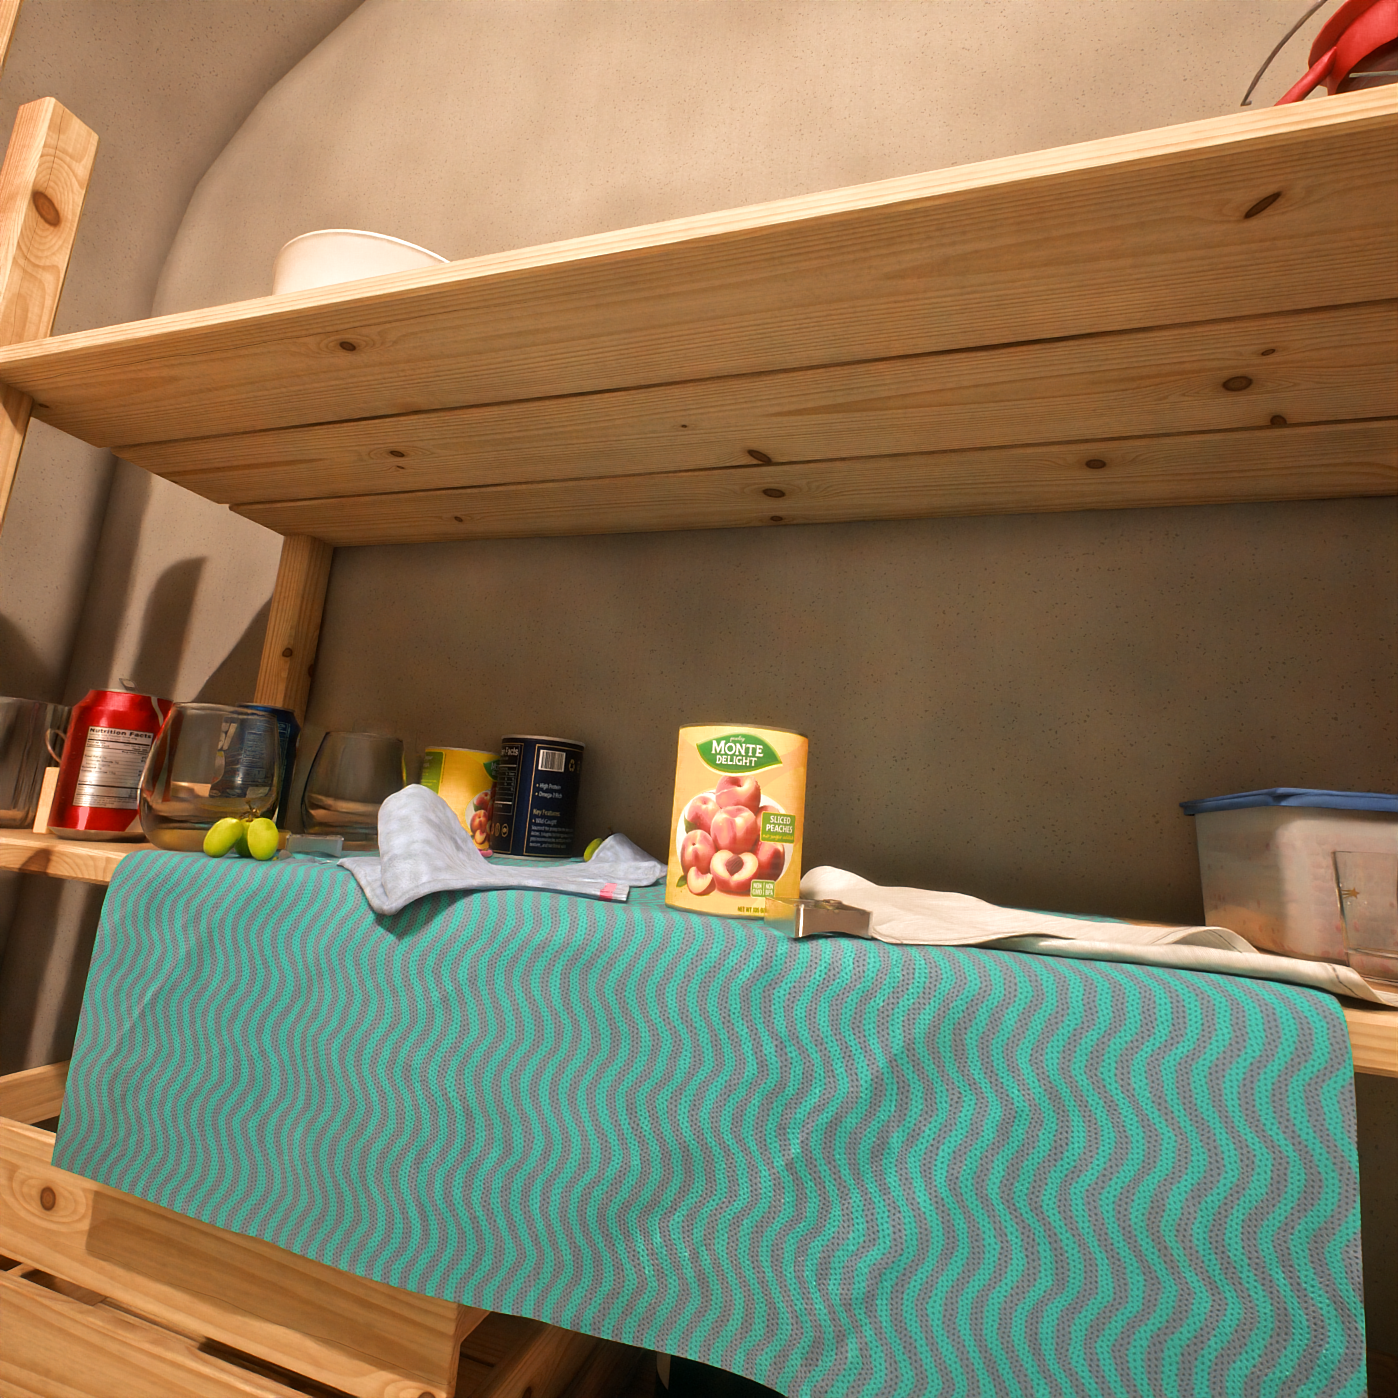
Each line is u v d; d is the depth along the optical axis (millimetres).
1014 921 397
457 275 470
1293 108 333
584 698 836
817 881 507
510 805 724
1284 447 572
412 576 944
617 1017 342
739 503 751
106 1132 419
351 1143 370
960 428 584
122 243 1163
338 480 777
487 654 887
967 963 309
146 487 1133
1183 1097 273
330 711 944
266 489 816
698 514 785
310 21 1177
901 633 741
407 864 384
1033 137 796
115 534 1135
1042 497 685
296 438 693
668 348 515
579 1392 526
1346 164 341
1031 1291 277
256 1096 395
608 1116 336
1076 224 386
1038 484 661
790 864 403
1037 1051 289
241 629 1017
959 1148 290
